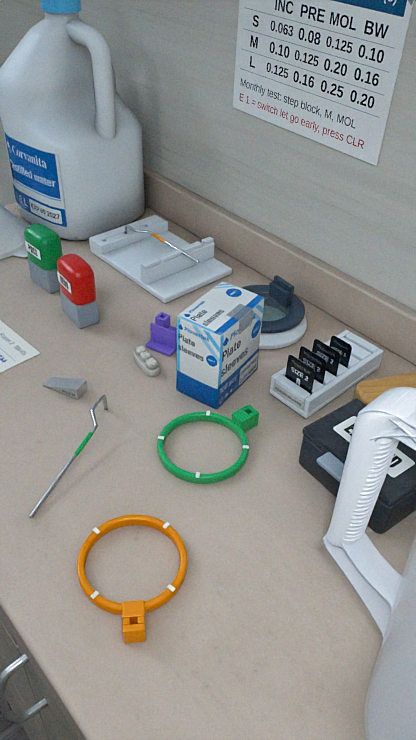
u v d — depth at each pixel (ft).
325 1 1.806
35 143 2.382
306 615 1.359
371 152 1.892
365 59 1.783
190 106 2.447
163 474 1.652
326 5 1.809
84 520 1.531
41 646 1.288
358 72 1.817
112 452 1.706
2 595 1.373
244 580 1.419
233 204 2.486
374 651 1.302
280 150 2.179
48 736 2.395
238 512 1.565
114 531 1.509
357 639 1.321
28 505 1.561
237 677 1.252
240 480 1.645
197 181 2.603
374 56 1.758
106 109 2.357
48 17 2.269
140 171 2.652
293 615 1.358
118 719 1.185
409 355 2.038
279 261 2.336
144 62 2.555
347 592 1.405
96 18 2.684
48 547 1.469
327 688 1.241
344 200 2.052
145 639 1.296
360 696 1.232
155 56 2.487
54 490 1.599
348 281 2.122
